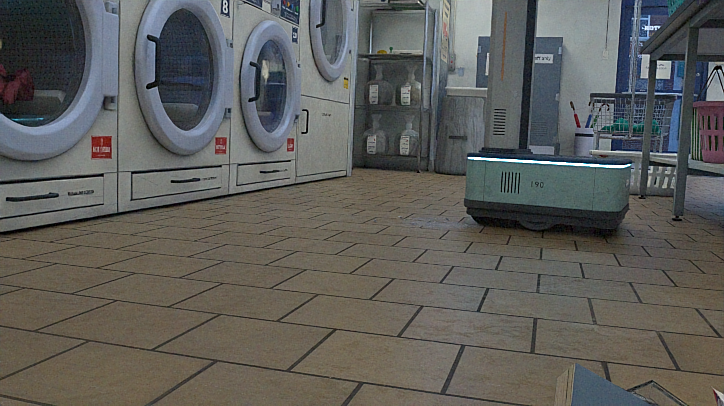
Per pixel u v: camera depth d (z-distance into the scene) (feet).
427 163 19.711
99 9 6.503
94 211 6.862
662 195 13.705
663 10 27.062
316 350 3.088
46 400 2.378
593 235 7.368
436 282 4.648
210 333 3.269
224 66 9.093
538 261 5.626
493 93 7.817
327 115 13.786
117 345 3.021
